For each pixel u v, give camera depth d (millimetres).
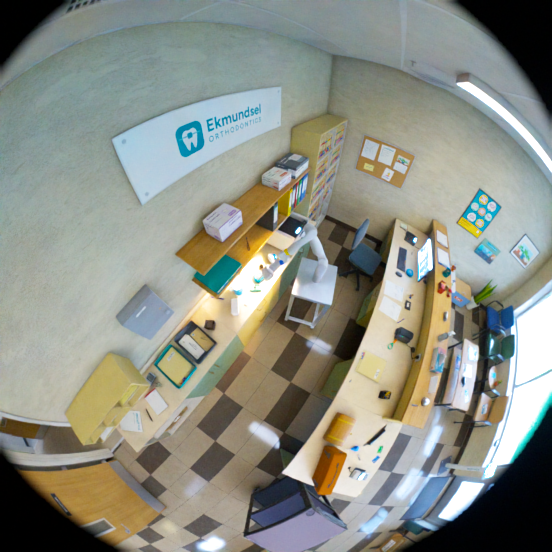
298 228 2050
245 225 1371
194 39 497
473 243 1907
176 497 999
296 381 2105
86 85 310
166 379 1382
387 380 1408
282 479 1204
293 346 2381
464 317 2262
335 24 454
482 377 1460
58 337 607
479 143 1046
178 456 1452
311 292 1874
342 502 922
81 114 374
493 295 1920
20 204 307
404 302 1883
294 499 798
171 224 1102
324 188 2637
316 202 2645
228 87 870
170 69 546
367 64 1352
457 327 2189
